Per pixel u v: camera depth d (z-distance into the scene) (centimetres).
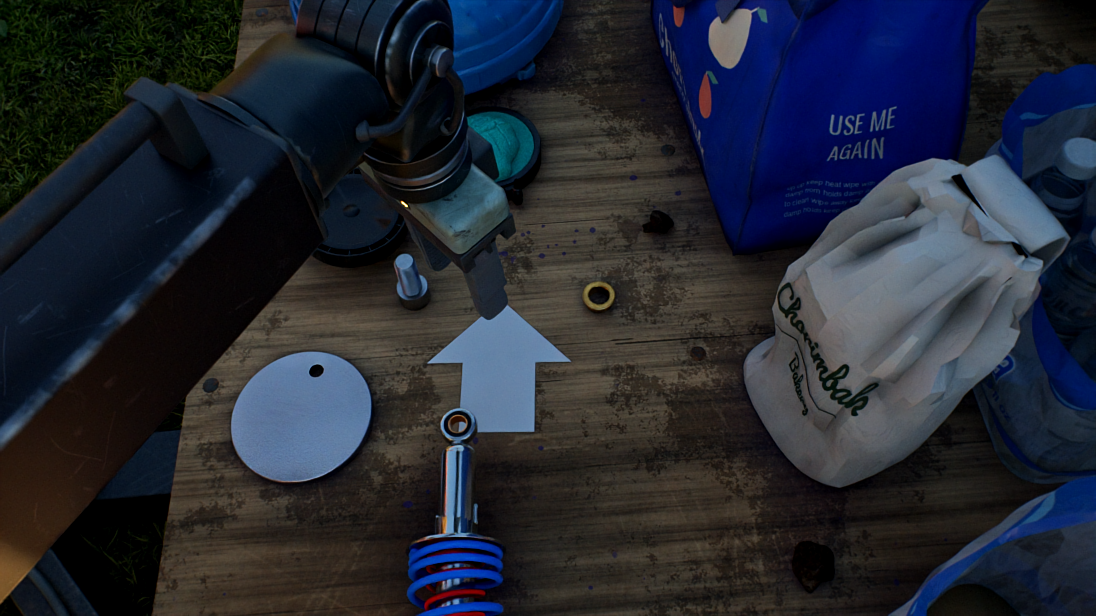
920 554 77.4
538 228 95.5
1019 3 109.3
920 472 80.9
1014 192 58.7
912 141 83.9
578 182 98.3
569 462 82.4
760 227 89.0
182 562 79.2
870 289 61.9
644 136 101.2
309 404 85.1
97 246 39.4
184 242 39.4
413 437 84.2
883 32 77.5
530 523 79.8
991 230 58.0
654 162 99.4
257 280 44.4
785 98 77.8
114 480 98.8
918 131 83.5
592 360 87.5
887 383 65.7
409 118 52.0
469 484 76.4
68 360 36.7
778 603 75.7
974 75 103.9
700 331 88.7
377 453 83.5
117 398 39.6
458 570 70.4
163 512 101.9
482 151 61.4
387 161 54.9
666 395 85.4
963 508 79.2
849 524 78.8
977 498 79.6
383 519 80.4
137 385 40.3
